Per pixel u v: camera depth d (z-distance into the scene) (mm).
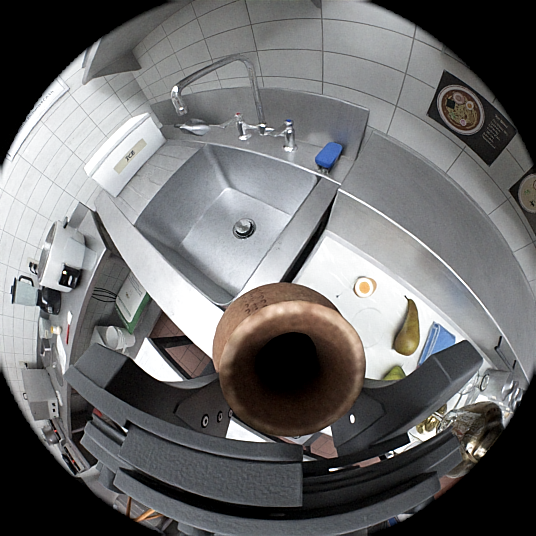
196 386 62
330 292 359
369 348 312
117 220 535
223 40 183
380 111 252
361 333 325
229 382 56
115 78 255
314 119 386
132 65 228
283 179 560
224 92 405
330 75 230
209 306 384
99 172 436
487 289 162
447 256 203
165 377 312
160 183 540
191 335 371
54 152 246
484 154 107
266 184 647
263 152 501
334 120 352
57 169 321
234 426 266
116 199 593
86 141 398
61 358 406
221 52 234
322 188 432
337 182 433
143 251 459
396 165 267
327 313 65
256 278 388
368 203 250
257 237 745
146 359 328
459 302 226
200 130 620
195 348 1194
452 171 228
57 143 233
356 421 51
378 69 145
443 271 215
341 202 292
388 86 173
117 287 1162
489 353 186
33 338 346
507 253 156
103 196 639
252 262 718
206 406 62
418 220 230
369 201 251
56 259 345
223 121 570
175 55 238
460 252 199
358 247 381
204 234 787
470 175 184
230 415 88
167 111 603
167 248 651
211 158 643
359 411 51
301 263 1064
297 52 193
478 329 203
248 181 699
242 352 62
